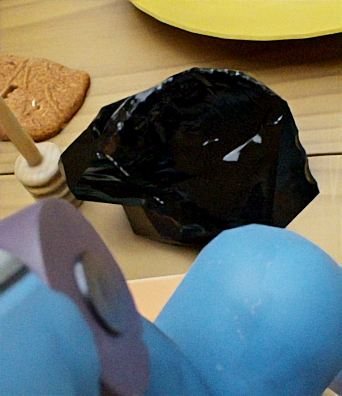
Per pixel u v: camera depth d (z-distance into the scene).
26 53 0.346
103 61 0.326
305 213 0.248
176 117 0.237
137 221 0.256
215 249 0.076
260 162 0.242
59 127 0.306
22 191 0.294
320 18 0.278
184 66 0.308
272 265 0.071
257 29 0.280
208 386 0.072
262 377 0.070
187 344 0.073
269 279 0.070
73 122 0.309
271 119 0.241
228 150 0.242
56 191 0.269
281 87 0.285
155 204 0.241
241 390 0.071
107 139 0.233
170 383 0.063
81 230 0.058
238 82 0.238
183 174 0.240
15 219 0.052
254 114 0.241
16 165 0.267
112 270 0.060
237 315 0.070
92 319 0.051
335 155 0.259
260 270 0.071
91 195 0.241
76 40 0.340
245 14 0.297
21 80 0.324
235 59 0.301
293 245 0.074
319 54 0.289
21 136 0.249
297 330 0.069
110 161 0.237
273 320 0.069
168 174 0.239
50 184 0.264
